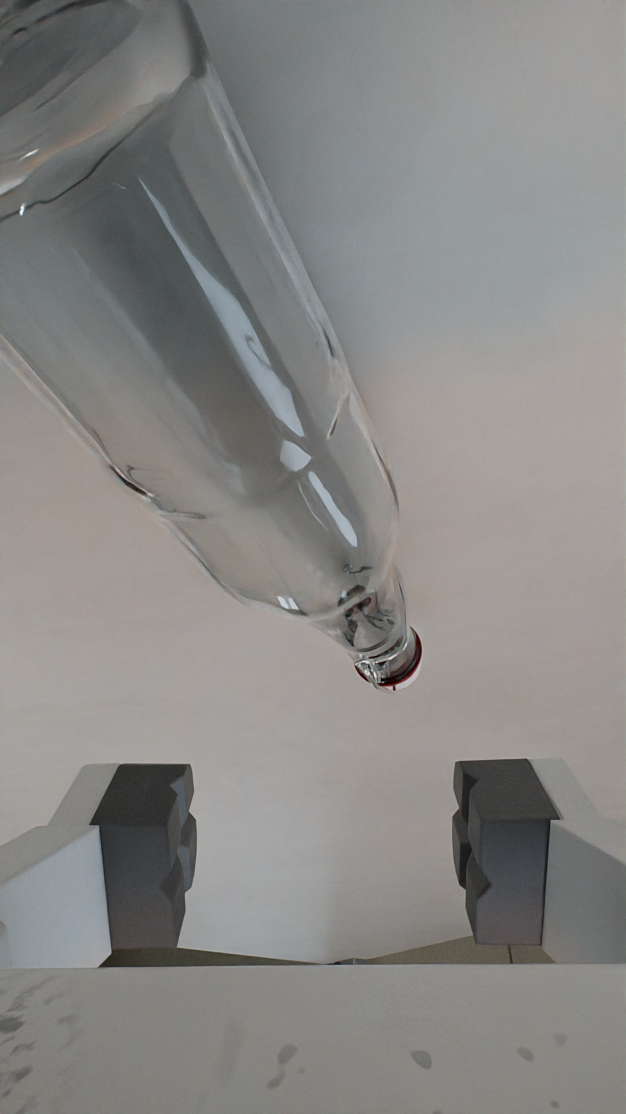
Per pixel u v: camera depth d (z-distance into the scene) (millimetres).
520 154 184
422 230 198
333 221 196
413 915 858
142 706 414
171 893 92
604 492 285
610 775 524
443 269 208
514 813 89
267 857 654
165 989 54
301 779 510
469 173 187
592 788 543
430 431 256
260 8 158
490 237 201
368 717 435
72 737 443
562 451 266
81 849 86
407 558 314
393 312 218
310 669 387
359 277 209
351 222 196
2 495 274
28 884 80
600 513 295
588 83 172
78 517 286
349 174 186
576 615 354
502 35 163
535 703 428
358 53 165
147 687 397
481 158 184
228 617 345
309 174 186
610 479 279
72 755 464
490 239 201
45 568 311
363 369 234
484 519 295
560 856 87
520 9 160
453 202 193
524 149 183
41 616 339
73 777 493
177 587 325
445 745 472
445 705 426
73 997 53
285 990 54
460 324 222
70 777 492
